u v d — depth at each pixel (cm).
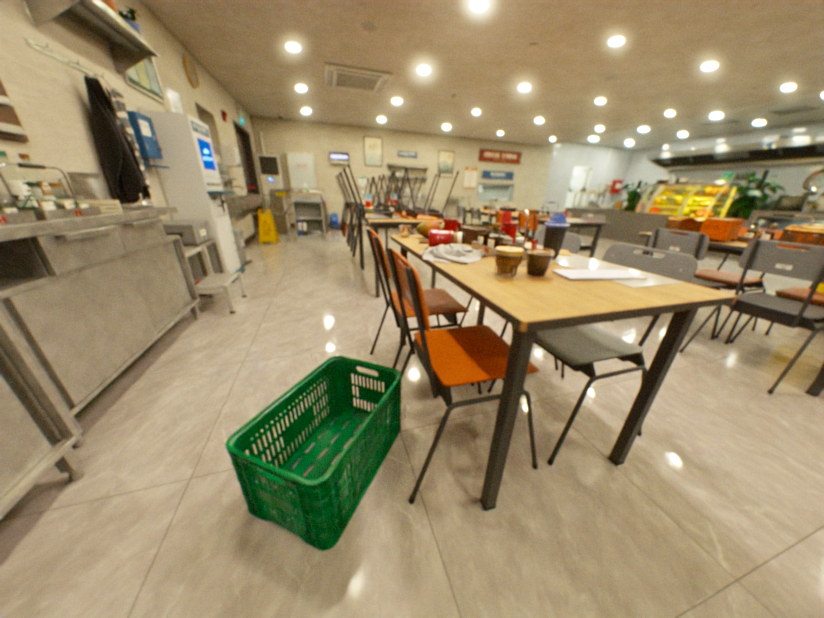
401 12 263.9
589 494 101.2
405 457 112.9
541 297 72.9
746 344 214.6
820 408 148.8
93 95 178.6
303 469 105.0
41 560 78.3
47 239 102.4
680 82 394.8
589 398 150.2
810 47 296.4
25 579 74.5
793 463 116.3
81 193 159.4
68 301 110.8
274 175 691.9
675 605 74.0
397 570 79.0
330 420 127.9
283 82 448.1
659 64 345.5
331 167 749.0
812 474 111.8
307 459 109.0
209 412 131.9
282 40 321.3
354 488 91.1
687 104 481.7
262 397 142.5
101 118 182.0
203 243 257.2
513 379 72.0
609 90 433.1
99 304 125.4
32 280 99.0
